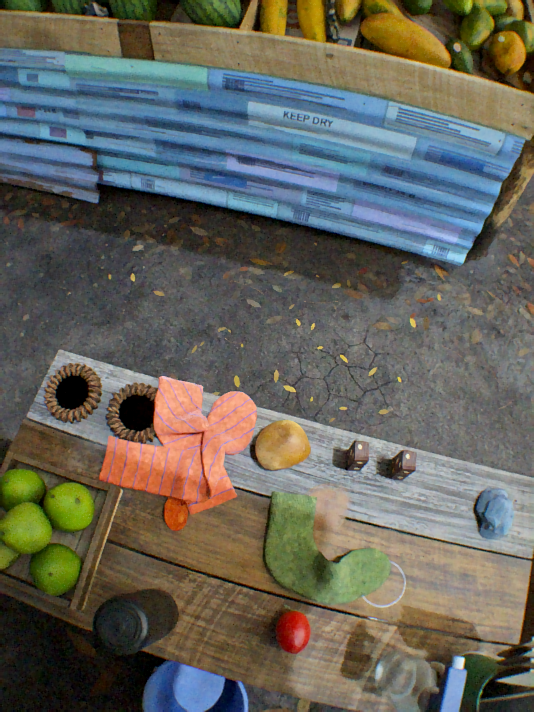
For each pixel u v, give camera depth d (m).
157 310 1.712
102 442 0.750
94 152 1.747
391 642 0.628
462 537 0.699
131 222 1.895
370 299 1.761
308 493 0.726
